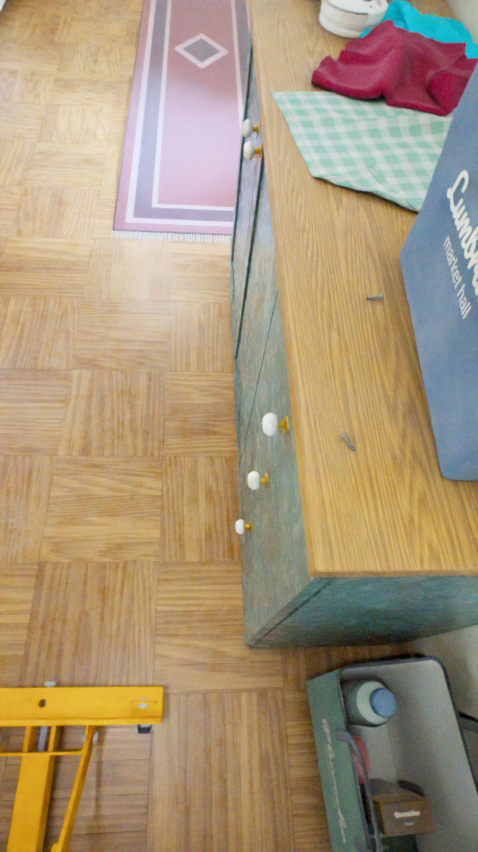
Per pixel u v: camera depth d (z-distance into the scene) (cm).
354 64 78.0
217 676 110.5
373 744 105.8
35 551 121.4
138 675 109.5
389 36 76.8
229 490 133.2
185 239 181.8
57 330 156.3
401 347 50.2
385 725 107.7
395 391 47.3
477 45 81.4
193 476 134.5
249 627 97.4
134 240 179.6
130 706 97.7
